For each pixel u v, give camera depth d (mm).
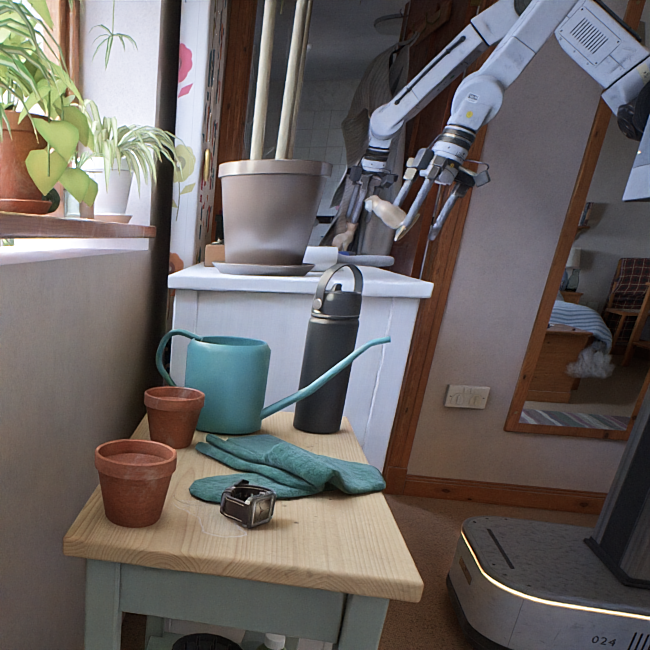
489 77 1217
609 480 2550
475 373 2519
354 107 2622
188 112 1515
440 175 1293
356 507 727
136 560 632
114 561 639
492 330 2447
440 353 2522
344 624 627
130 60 1466
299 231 1193
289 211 1165
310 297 1181
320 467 735
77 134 790
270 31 1090
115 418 1459
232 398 955
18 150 856
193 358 969
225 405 961
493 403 2545
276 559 606
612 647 1480
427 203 2444
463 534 1813
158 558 625
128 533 654
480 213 2313
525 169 2231
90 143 960
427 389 2585
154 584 671
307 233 1210
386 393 1210
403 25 2806
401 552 624
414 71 2678
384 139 1766
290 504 732
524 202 2268
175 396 949
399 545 638
